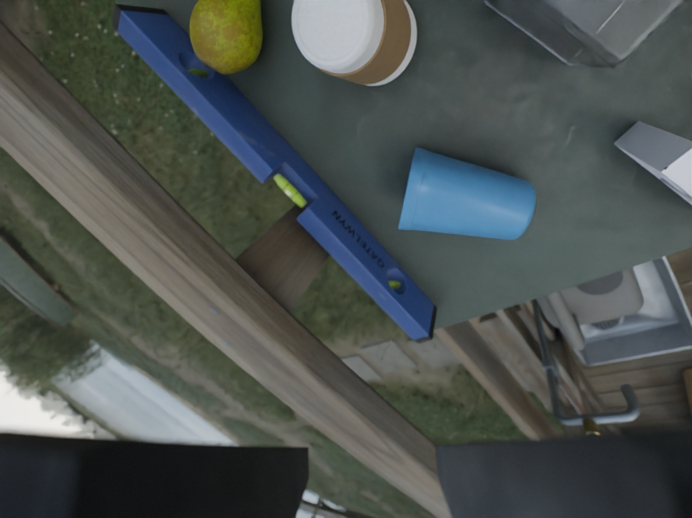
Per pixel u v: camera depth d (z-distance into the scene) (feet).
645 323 2.808
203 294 0.694
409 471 0.909
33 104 0.540
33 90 0.549
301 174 0.919
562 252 0.821
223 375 15.354
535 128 0.672
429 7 0.610
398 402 9.740
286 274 0.870
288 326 0.756
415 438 0.889
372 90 0.762
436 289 1.082
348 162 0.915
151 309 13.314
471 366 1.644
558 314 1.503
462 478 0.208
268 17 0.741
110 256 11.554
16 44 0.559
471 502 0.193
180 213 0.679
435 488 0.926
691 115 0.541
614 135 0.615
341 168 0.936
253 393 14.478
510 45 0.597
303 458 0.276
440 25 0.623
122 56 5.546
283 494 0.223
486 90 0.665
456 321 1.139
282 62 0.801
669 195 0.636
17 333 23.142
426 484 0.932
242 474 0.178
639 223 0.696
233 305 0.679
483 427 8.467
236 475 0.172
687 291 2.844
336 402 0.776
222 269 0.695
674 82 0.524
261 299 0.736
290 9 0.711
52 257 14.730
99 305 17.001
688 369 3.315
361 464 15.410
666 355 3.362
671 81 0.525
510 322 2.451
